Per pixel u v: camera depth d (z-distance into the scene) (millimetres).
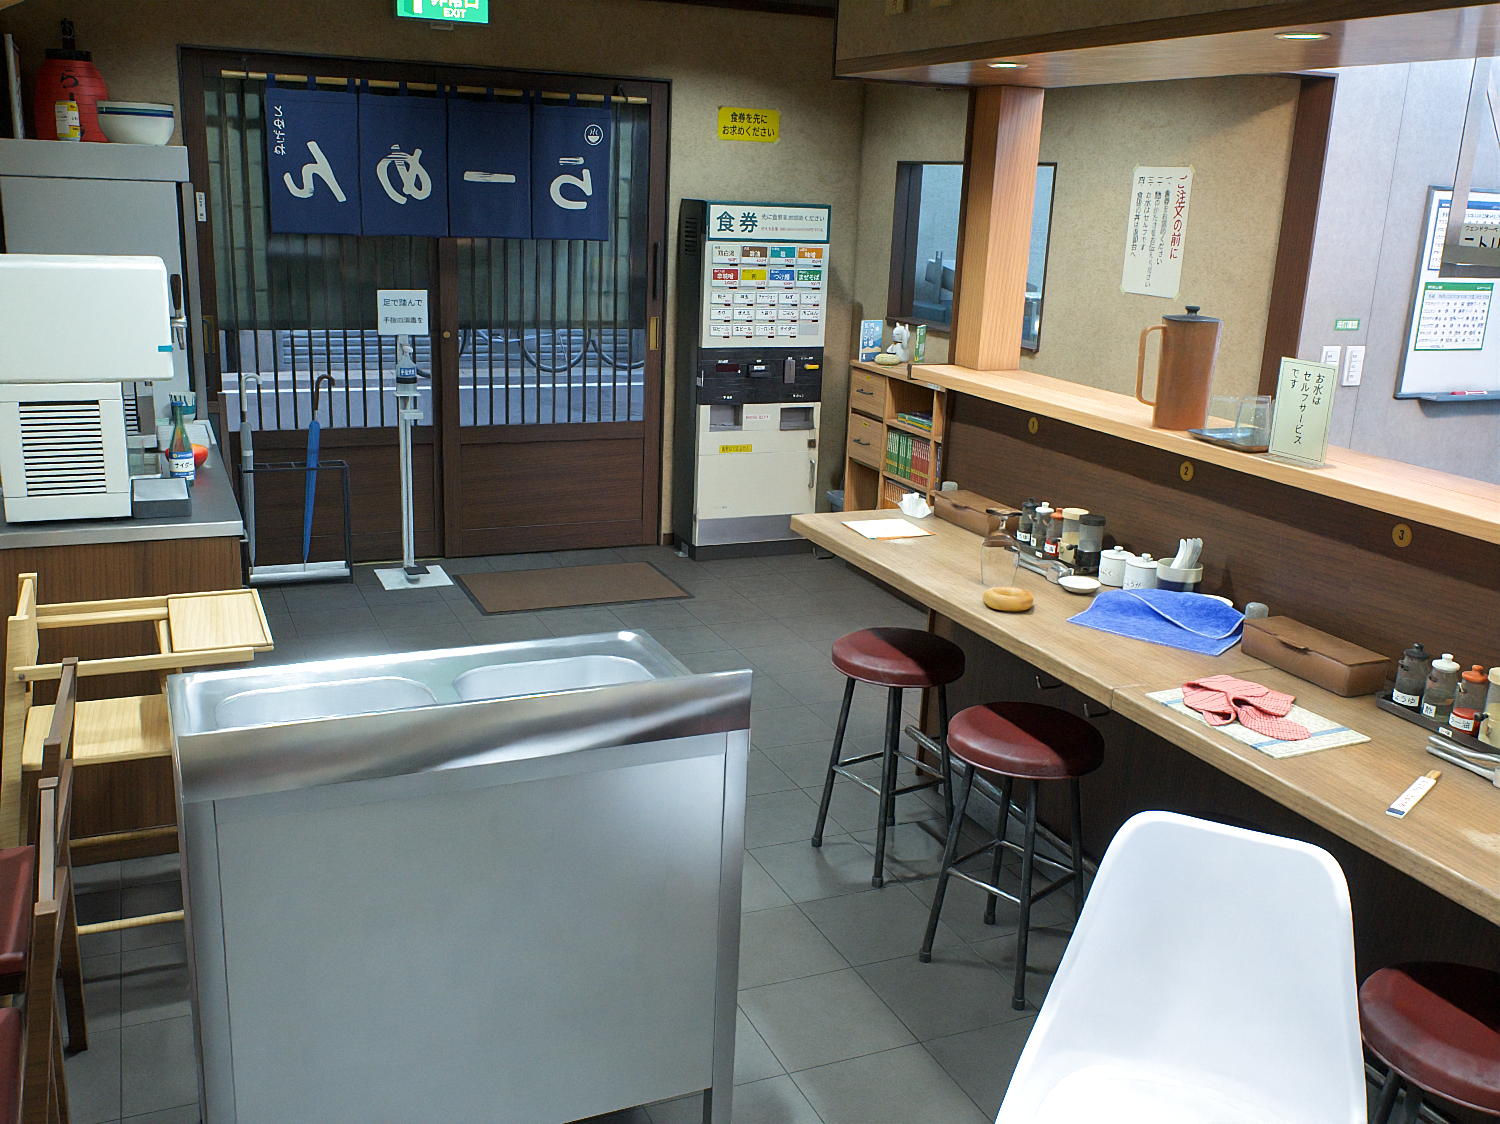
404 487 5900
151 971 2994
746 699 2230
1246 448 2667
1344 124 3998
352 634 5188
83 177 4321
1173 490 3038
